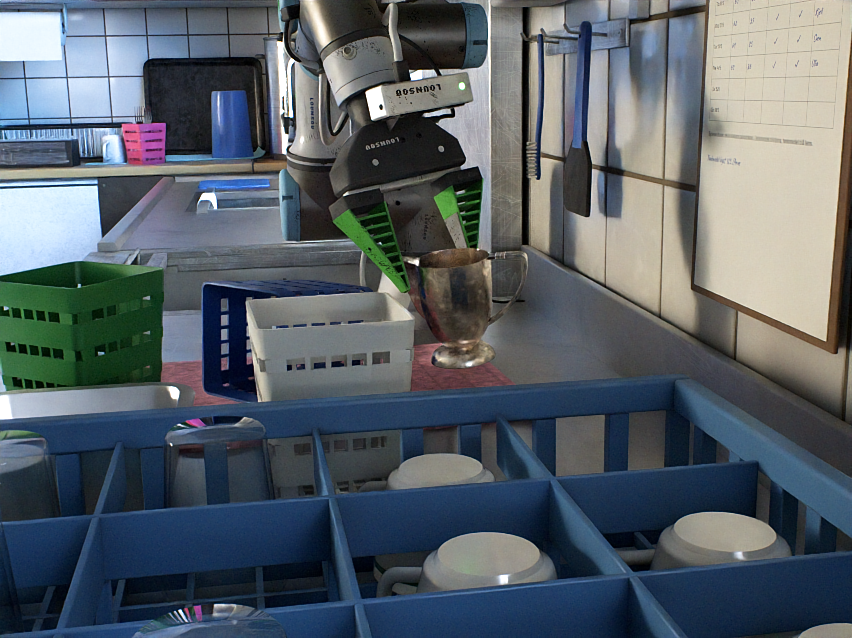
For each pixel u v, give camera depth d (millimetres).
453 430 922
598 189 1177
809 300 700
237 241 2101
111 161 3683
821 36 676
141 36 4032
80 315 855
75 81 4028
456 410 680
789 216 723
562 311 1282
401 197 1285
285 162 3606
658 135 995
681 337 923
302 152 1256
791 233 721
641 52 1027
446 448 877
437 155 929
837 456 678
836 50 659
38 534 527
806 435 715
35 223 3534
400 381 740
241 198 3124
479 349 916
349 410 668
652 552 535
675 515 587
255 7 4075
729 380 830
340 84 914
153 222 2432
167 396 839
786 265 729
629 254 1090
